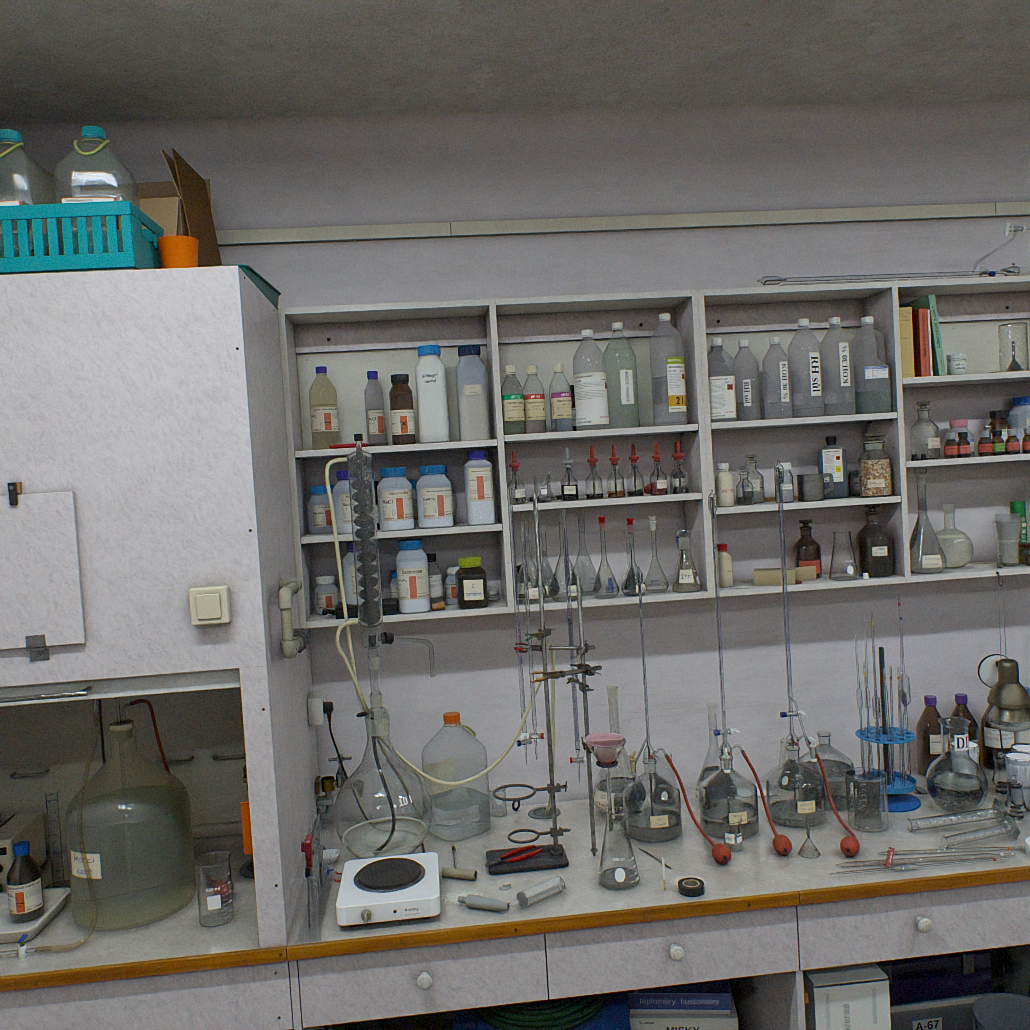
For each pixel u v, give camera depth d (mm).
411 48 2260
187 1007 2056
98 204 1977
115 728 2276
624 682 2884
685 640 2899
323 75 2381
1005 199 2952
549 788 2416
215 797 2690
